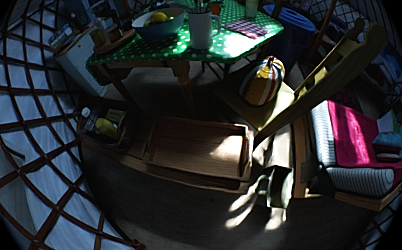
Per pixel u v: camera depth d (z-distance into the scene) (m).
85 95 1.504
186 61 0.558
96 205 0.742
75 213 0.476
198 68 1.483
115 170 0.992
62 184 0.554
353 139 0.550
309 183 0.710
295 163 0.897
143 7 2.444
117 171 0.988
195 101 1.263
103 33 0.557
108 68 0.672
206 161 0.556
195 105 1.241
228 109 1.194
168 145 0.603
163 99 1.307
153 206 0.846
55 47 0.728
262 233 0.674
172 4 0.836
